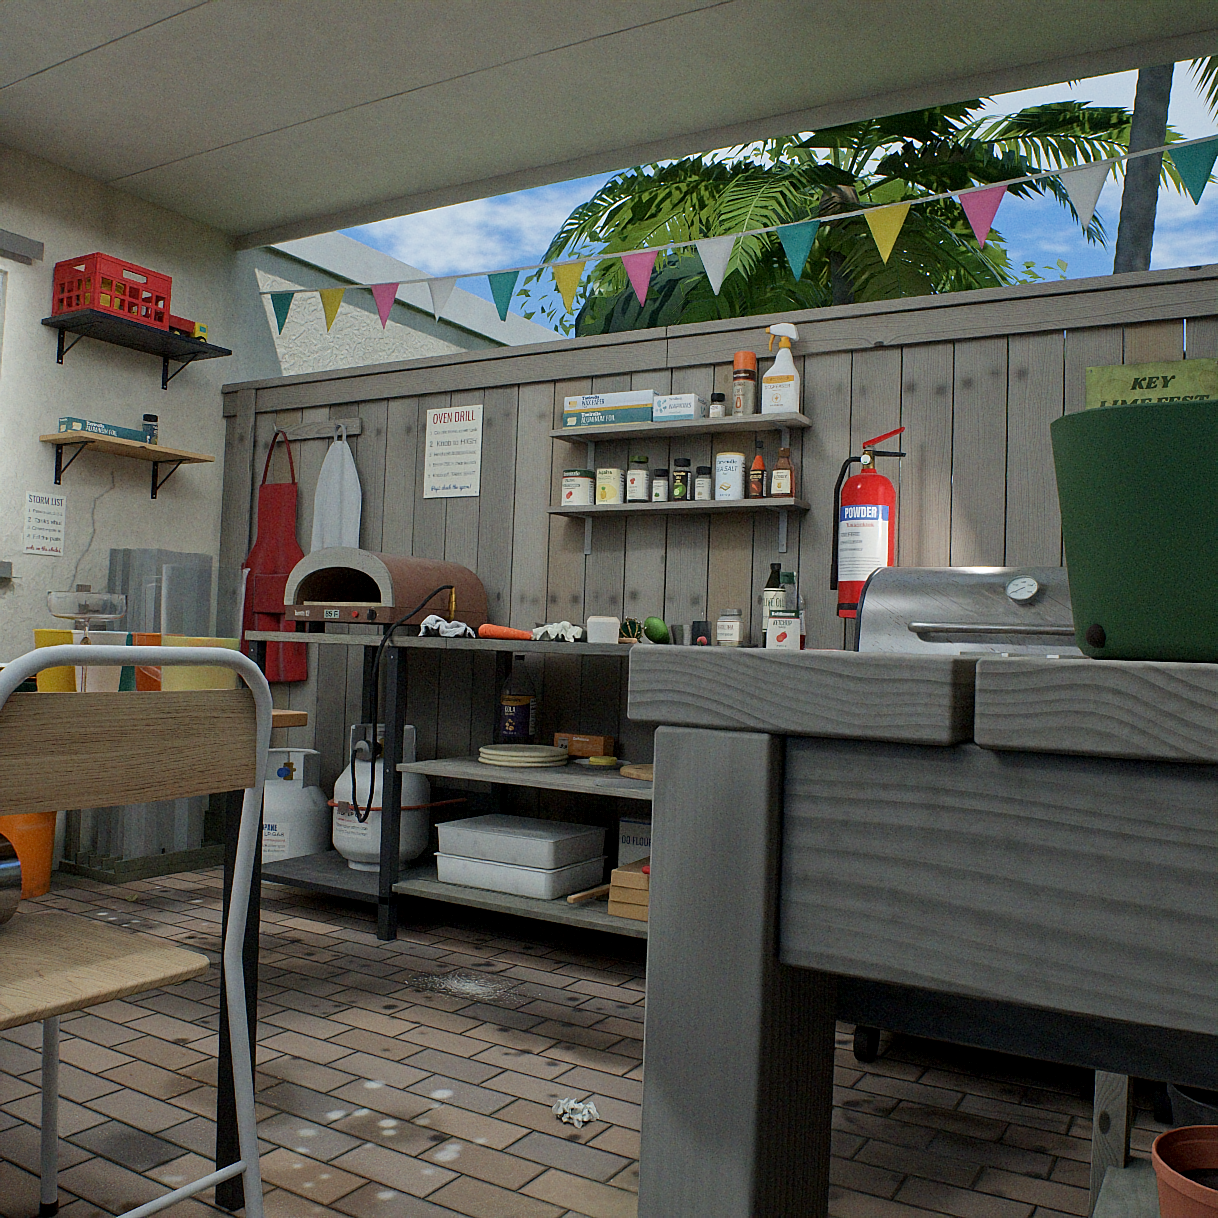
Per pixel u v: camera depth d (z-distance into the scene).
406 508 3.969
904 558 3.067
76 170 3.846
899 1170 1.830
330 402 4.155
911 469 3.068
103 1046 2.239
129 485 4.092
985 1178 1.805
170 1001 2.540
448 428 3.883
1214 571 0.357
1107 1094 1.386
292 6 2.792
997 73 2.989
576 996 2.712
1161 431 0.361
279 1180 1.720
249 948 1.643
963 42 2.852
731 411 3.350
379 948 3.064
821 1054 0.374
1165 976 0.281
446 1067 2.223
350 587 3.668
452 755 3.818
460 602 3.562
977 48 2.878
